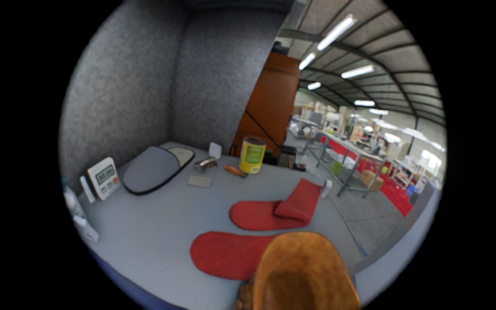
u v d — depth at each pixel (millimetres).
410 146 4987
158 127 388
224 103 410
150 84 286
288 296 66
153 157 240
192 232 165
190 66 370
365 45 3151
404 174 2639
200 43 336
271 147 1420
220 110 420
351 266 112
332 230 208
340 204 1376
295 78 1134
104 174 130
